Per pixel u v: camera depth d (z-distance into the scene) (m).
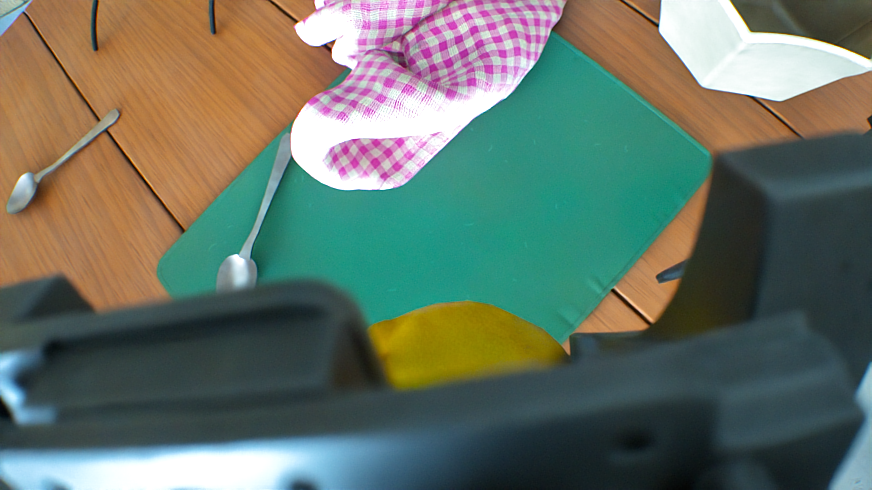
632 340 0.087
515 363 0.133
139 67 0.404
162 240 0.363
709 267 0.053
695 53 0.315
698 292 0.057
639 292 0.312
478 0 0.329
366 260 0.334
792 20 0.328
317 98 0.291
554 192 0.329
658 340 0.074
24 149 0.405
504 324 0.142
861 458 0.335
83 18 0.431
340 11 0.313
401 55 0.345
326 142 0.292
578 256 0.317
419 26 0.328
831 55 0.236
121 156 0.385
